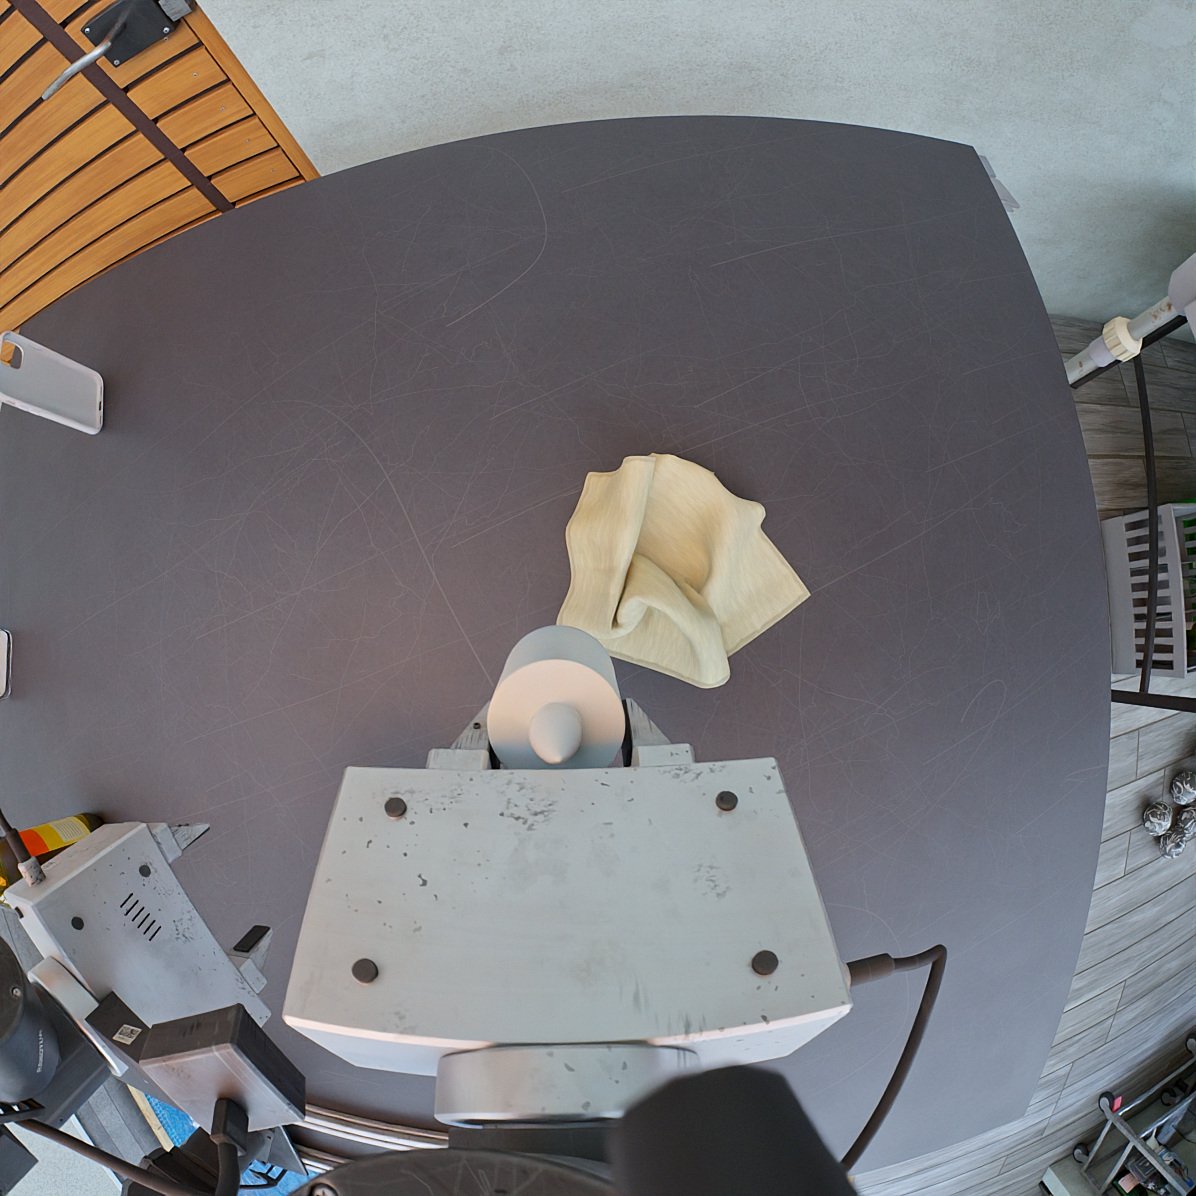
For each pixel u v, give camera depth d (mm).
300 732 386
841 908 348
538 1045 93
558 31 490
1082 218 727
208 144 555
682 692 368
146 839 201
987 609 355
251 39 391
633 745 184
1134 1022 946
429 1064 107
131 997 154
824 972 104
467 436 391
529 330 393
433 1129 355
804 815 356
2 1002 81
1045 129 533
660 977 106
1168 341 1103
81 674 409
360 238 413
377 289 407
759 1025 95
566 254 396
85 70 317
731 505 343
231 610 398
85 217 578
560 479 384
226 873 384
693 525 365
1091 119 466
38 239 562
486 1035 94
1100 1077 934
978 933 335
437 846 134
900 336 372
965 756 349
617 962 109
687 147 397
